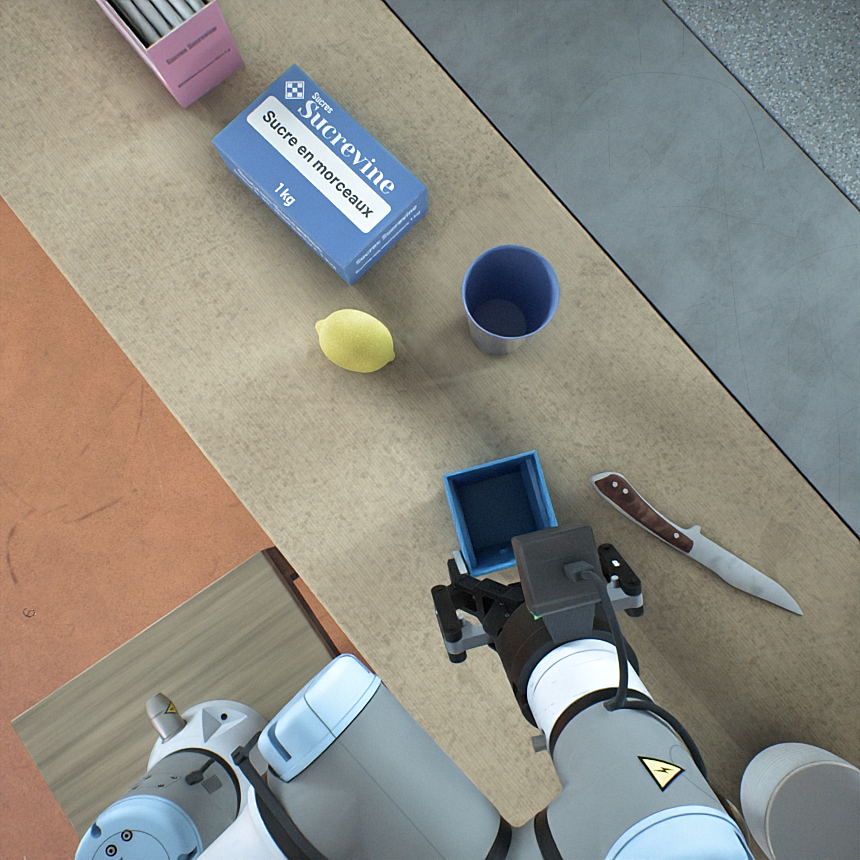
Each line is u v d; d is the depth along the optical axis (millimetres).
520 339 558
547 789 615
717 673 626
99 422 1571
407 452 650
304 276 670
